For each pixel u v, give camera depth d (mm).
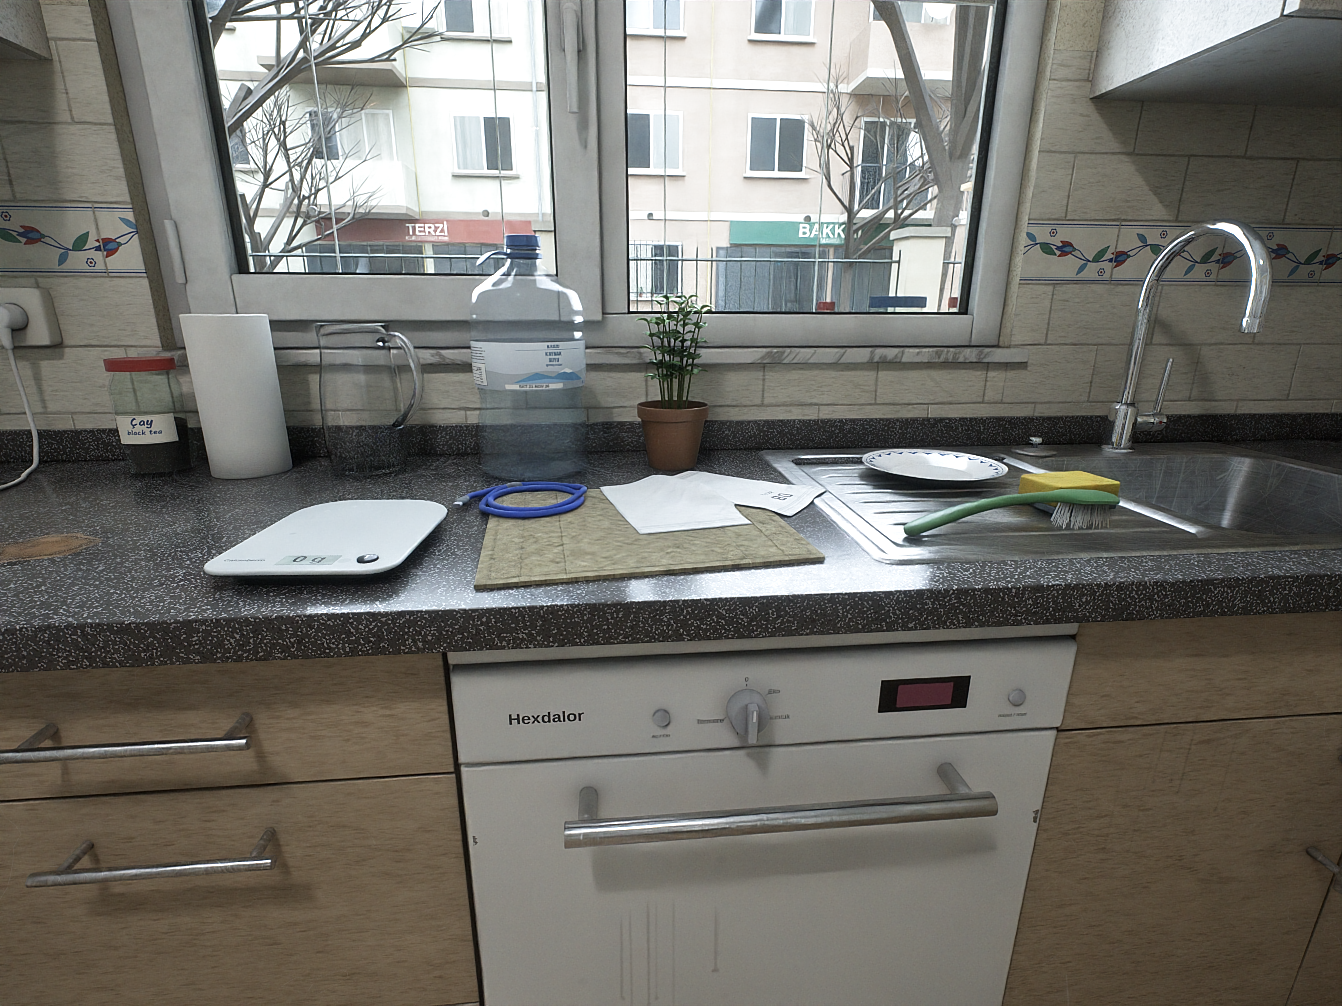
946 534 718
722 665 600
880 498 863
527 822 633
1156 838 739
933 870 703
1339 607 622
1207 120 1081
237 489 880
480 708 588
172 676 567
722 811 594
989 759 667
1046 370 1176
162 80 930
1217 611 609
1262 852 762
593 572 596
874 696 627
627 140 1052
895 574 605
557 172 1014
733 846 666
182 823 609
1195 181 1107
